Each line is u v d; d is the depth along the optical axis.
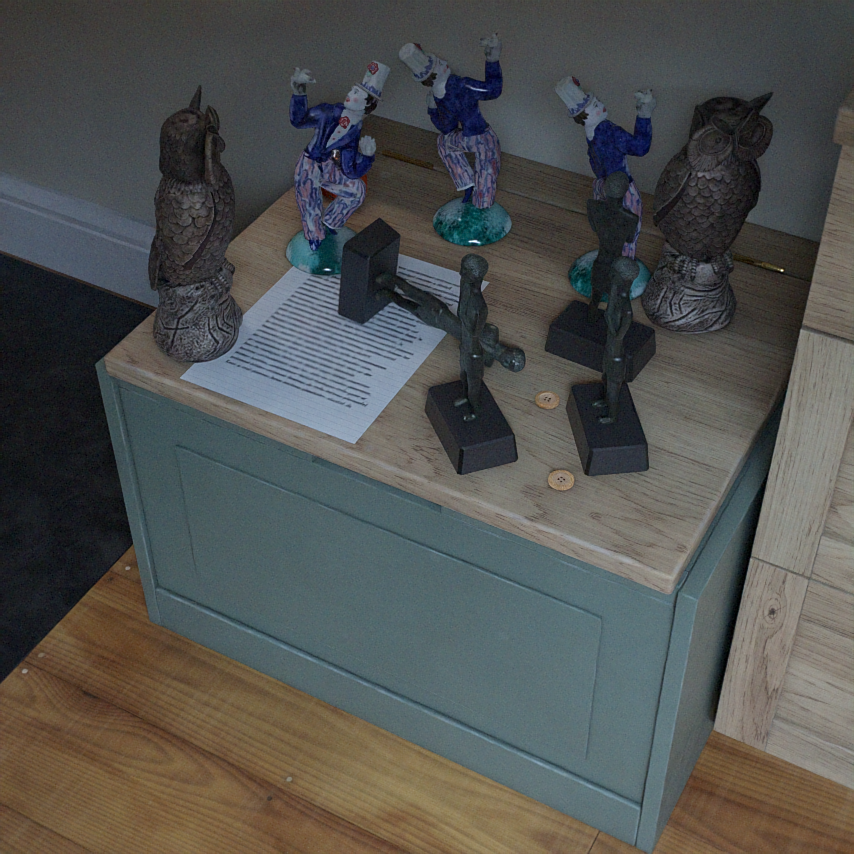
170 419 1.565
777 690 1.531
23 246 2.407
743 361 1.510
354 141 1.548
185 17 1.942
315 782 1.676
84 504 2.001
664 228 1.471
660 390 1.478
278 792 1.667
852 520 1.345
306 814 1.645
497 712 1.590
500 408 1.460
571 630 1.435
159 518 1.702
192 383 1.492
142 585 1.805
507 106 1.768
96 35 2.047
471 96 1.571
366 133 1.844
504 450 1.390
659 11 1.589
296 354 1.524
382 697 1.683
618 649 1.423
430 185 1.756
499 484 1.381
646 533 1.333
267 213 1.715
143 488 1.679
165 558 1.752
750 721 1.585
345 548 1.543
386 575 1.536
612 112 1.698
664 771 1.495
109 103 2.120
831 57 1.523
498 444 1.383
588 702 1.495
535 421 1.445
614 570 1.326
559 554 1.379
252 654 1.773
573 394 1.430
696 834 1.623
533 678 1.517
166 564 1.759
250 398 1.474
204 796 1.664
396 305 1.584
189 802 1.658
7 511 1.993
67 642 1.830
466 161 1.655
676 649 1.366
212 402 1.477
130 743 1.718
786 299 1.586
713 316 1.529
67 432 2.109
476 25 1.719
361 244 1.496
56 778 1.684
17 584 1.896
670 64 1.622
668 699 1.419
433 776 1.681
